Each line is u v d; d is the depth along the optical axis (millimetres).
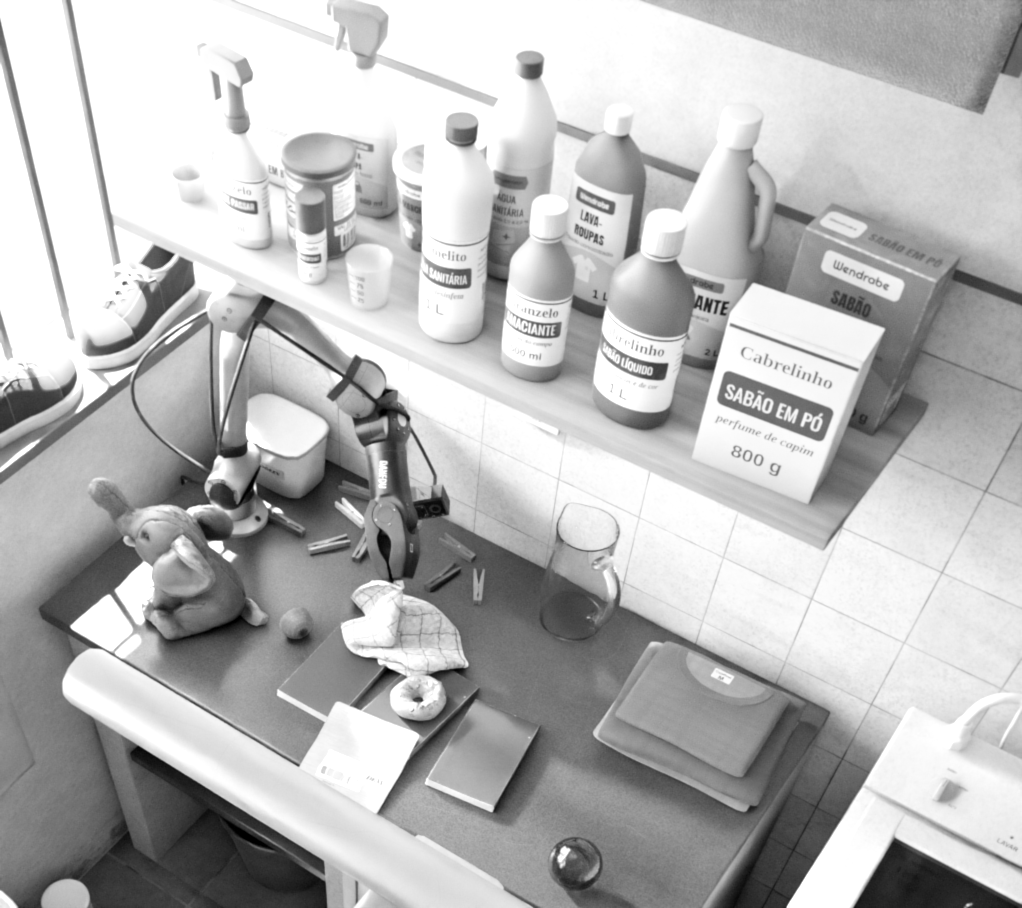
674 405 1580
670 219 1366
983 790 1809
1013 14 1161
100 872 2859
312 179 1638
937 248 1405
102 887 2838
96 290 4235
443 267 1552
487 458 2131
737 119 1385
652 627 2159
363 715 2016
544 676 2097
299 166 1633
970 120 1340
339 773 1976
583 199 1560
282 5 1742
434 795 1964
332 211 1678
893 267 1391
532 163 1574
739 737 1946
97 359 2069
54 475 2093
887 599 1846
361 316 1670
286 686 2057
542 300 1500
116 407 2136
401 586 2030
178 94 1967
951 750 1826
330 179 1640
